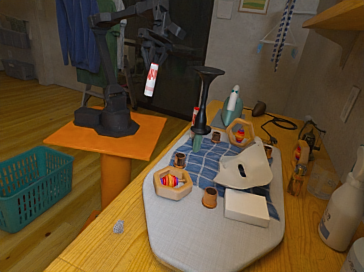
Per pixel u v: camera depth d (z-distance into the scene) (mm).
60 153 1754
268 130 1099
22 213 1429
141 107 3672
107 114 999
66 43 1695
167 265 414
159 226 459
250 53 2777
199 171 648
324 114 1150
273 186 635
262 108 1241
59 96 3614
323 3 2108
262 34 2668
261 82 2834
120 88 1036
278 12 2546
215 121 1093
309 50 2122
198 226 473
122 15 860
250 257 427
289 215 592
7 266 1284
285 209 610
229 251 431
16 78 4107
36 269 1270
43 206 1634
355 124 786
